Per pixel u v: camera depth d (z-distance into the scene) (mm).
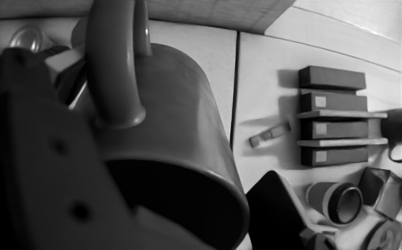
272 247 85
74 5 373
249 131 448
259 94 453
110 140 76
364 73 447
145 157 73
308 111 436
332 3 489
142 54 130
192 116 99
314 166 422
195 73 140
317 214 463
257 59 455
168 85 110
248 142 447
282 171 454
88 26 72
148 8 393
